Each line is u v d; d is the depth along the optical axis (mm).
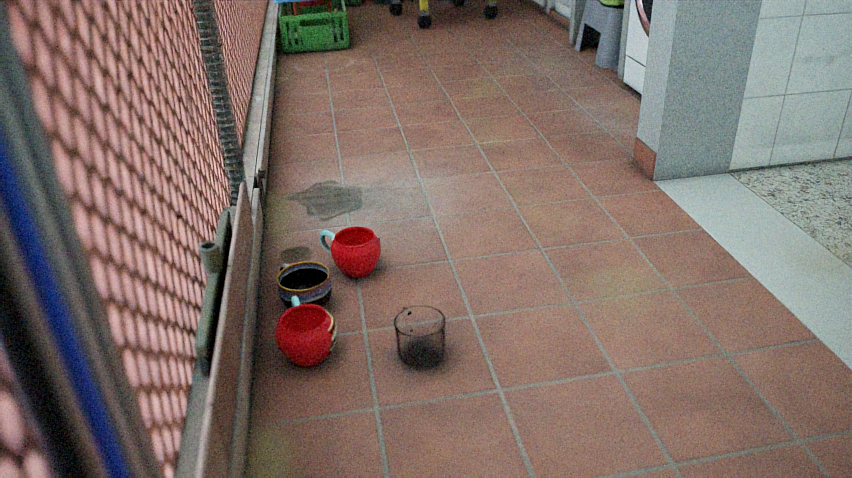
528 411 1092
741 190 1730
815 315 1274
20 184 459
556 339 1245
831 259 1438
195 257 1107
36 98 580
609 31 2633
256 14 2821
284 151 2062
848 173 1794
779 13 1616
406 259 1503
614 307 1323
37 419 442
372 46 3093
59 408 452
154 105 947
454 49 2995
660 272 1421
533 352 1216
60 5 629
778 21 1626
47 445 453
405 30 3338
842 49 1695
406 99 2435
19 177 457
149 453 636
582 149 1991
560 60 2791
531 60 2805
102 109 720
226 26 1816
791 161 1840
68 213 511
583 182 1802
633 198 1714
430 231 1606
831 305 1299
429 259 1500
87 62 692
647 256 1477
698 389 1118
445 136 2117
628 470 981
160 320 853
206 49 1320
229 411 950
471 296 1373
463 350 1228
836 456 984
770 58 1673
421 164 1941
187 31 1264
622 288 1377
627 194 1737
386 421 1084
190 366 987
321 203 1753
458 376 1169
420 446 1037
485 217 1656
